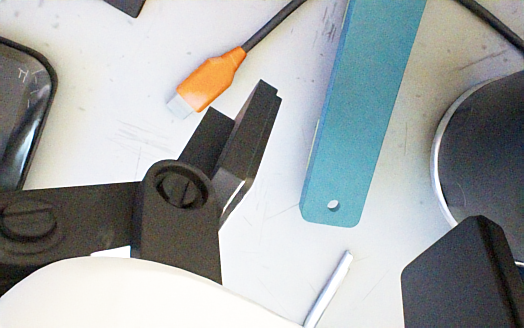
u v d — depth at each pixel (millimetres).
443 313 114
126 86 180
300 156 202
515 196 146
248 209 206
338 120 177
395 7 165
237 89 187
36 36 169
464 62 199
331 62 190
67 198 70
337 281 220
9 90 166
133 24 173
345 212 190
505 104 156
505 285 104
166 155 192
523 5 195
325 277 225
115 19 171
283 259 218
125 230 72
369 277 230
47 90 168
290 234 214
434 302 119
